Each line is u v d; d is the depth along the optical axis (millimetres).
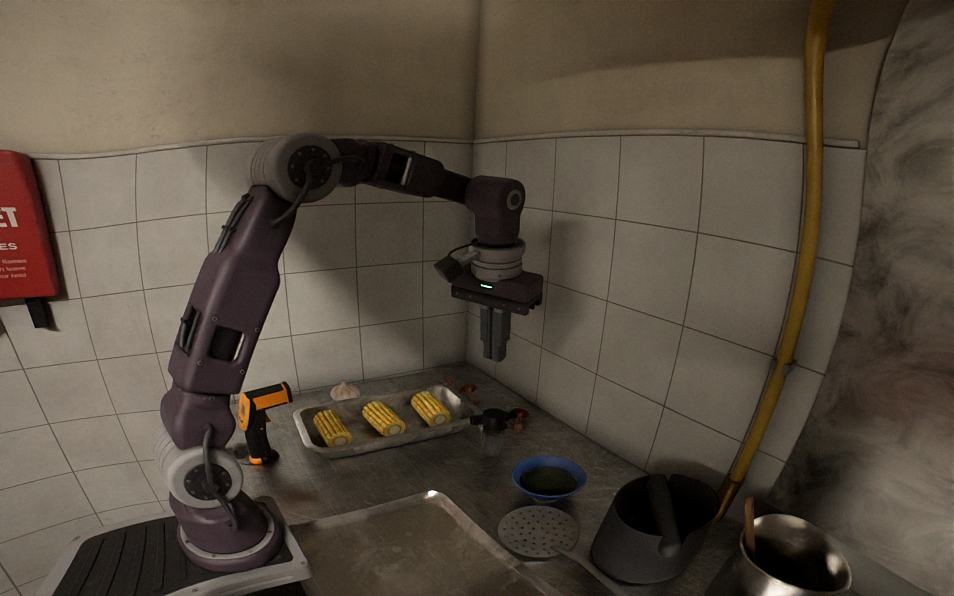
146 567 326
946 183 288
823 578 321
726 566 359
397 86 870
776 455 479
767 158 454
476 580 453
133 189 647
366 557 482
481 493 644
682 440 623
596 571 441
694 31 484
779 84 409
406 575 455
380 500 613
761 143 455
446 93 930
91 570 319
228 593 326
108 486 729
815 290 430
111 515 744
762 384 504
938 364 306
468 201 545
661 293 636
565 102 740
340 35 765
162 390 775
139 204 664
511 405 934
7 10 487
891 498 343
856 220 368
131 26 552
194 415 330
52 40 512
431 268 1036
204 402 337
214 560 332
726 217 525
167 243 719
